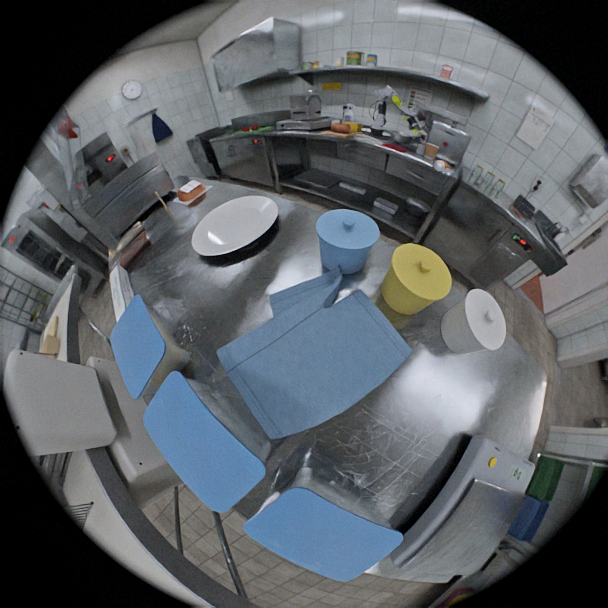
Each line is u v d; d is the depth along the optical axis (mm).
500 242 770
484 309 214
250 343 262
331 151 1605
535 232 550
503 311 1216
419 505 143
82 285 1057
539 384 207
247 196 437
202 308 304
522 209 607
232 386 244
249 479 123
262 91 1066
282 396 238
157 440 127
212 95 1192
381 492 166
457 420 210
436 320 294
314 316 276
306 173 1786
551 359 922
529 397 200
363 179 1735
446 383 242
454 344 250
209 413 156
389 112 880
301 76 715
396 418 224
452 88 379
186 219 448
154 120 872
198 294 317
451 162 781
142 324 200
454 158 739
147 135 985
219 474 121
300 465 193
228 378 250
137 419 309
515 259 745
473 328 199
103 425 156
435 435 204
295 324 273
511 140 431
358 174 1711
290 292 313
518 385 219
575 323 695
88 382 188
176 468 114
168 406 152
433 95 540
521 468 100
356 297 309
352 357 264
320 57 551
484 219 759
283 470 188
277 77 824
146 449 248
